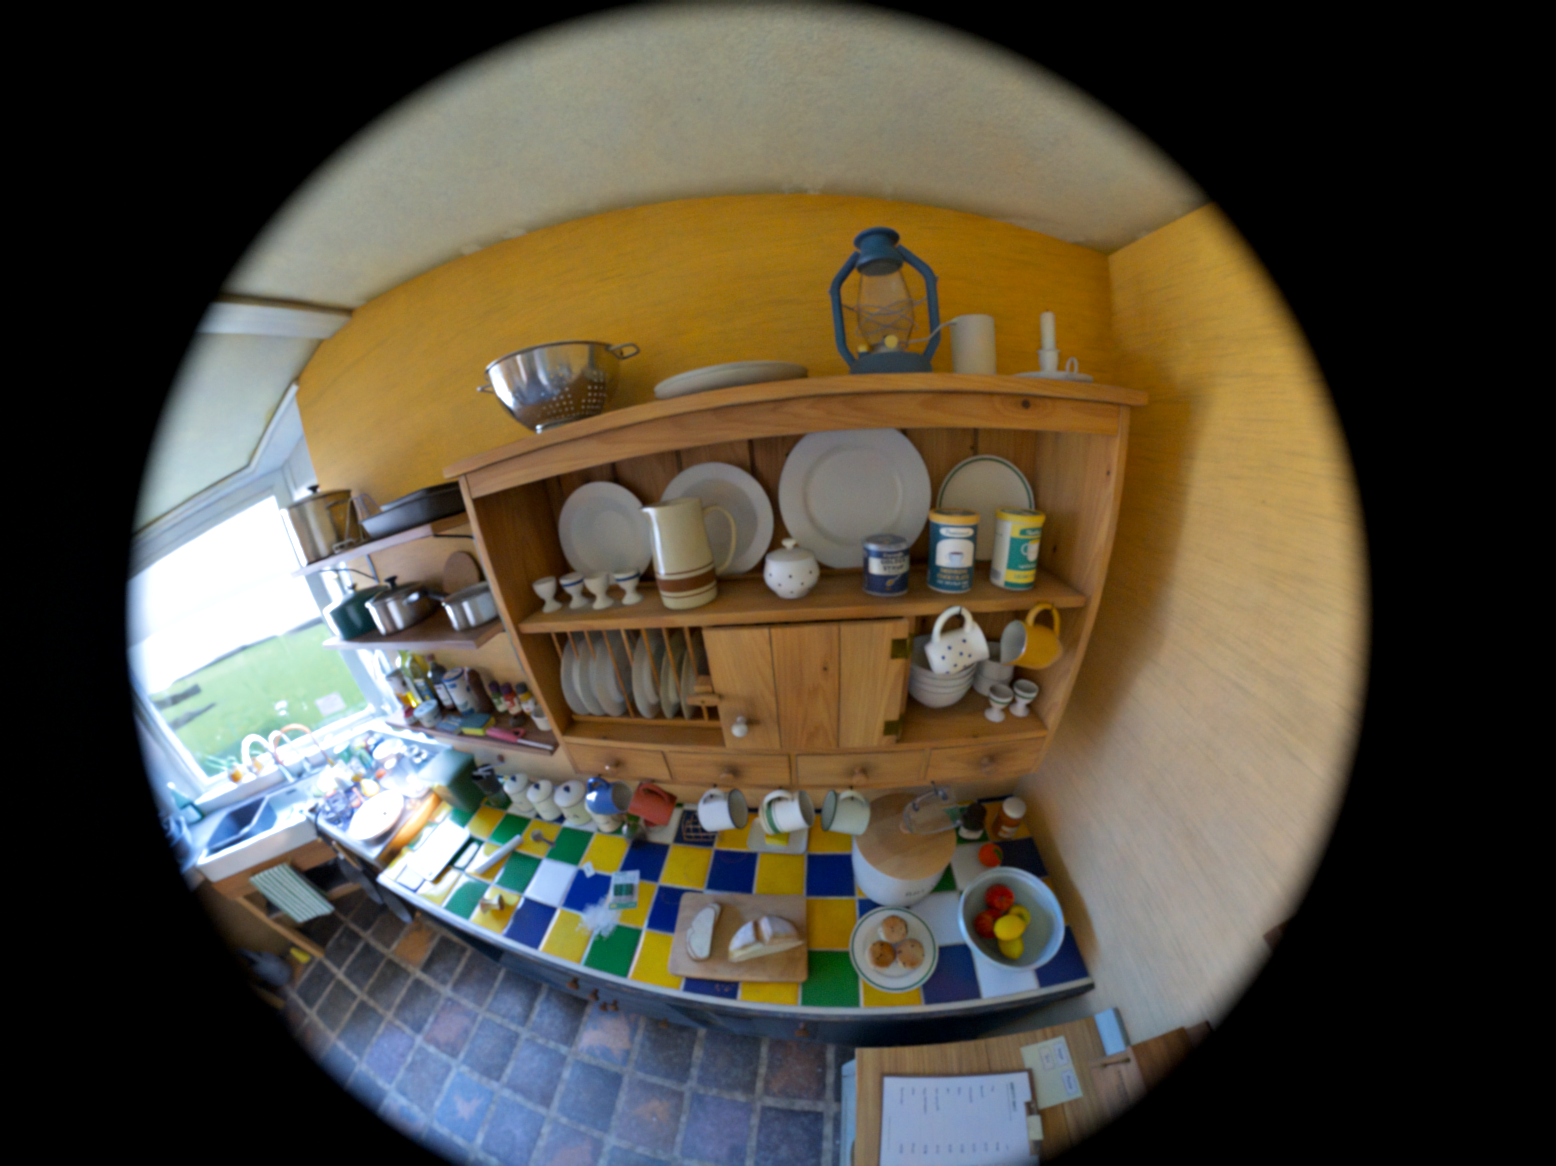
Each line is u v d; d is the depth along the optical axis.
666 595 0.600
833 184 0.399
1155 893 0.375
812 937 0.712
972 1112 0.319
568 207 0.436
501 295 0.554
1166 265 0.272
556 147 0.287
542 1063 0.836
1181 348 0.308
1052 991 0.461
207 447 0.554
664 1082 0.823
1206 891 0.279
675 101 0.238
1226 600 0.317
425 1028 0.849
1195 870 0.310
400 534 0.564
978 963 0.571
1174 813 0.380
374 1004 0.866
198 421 0.451
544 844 0.999
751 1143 0.625
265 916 0.784
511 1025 0.956
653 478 0.694
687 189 0.426
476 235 0.452
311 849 0.951
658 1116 0.707
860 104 0.232
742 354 0.583
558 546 0.777
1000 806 0.934
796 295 0.524
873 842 0.750
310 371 0.639
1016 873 0.672
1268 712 0.244
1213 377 0.272
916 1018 0.503
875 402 0.403
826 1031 0.725
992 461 0.577
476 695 0.979
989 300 0.470
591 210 0.458
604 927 0.760
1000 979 0.524
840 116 0.256
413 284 0.537
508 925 0.740
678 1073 0.854
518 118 0.220
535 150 0.283
